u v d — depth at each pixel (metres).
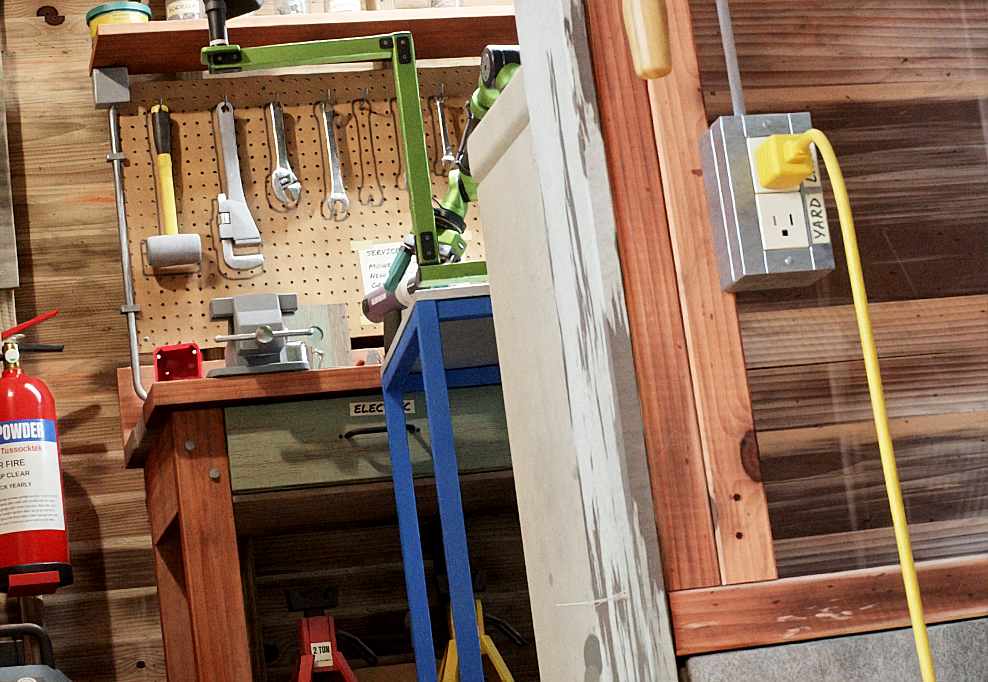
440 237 3.991
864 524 1.731
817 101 1.796
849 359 1.755
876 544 1.724
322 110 4.448
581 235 1.646
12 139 4.456
